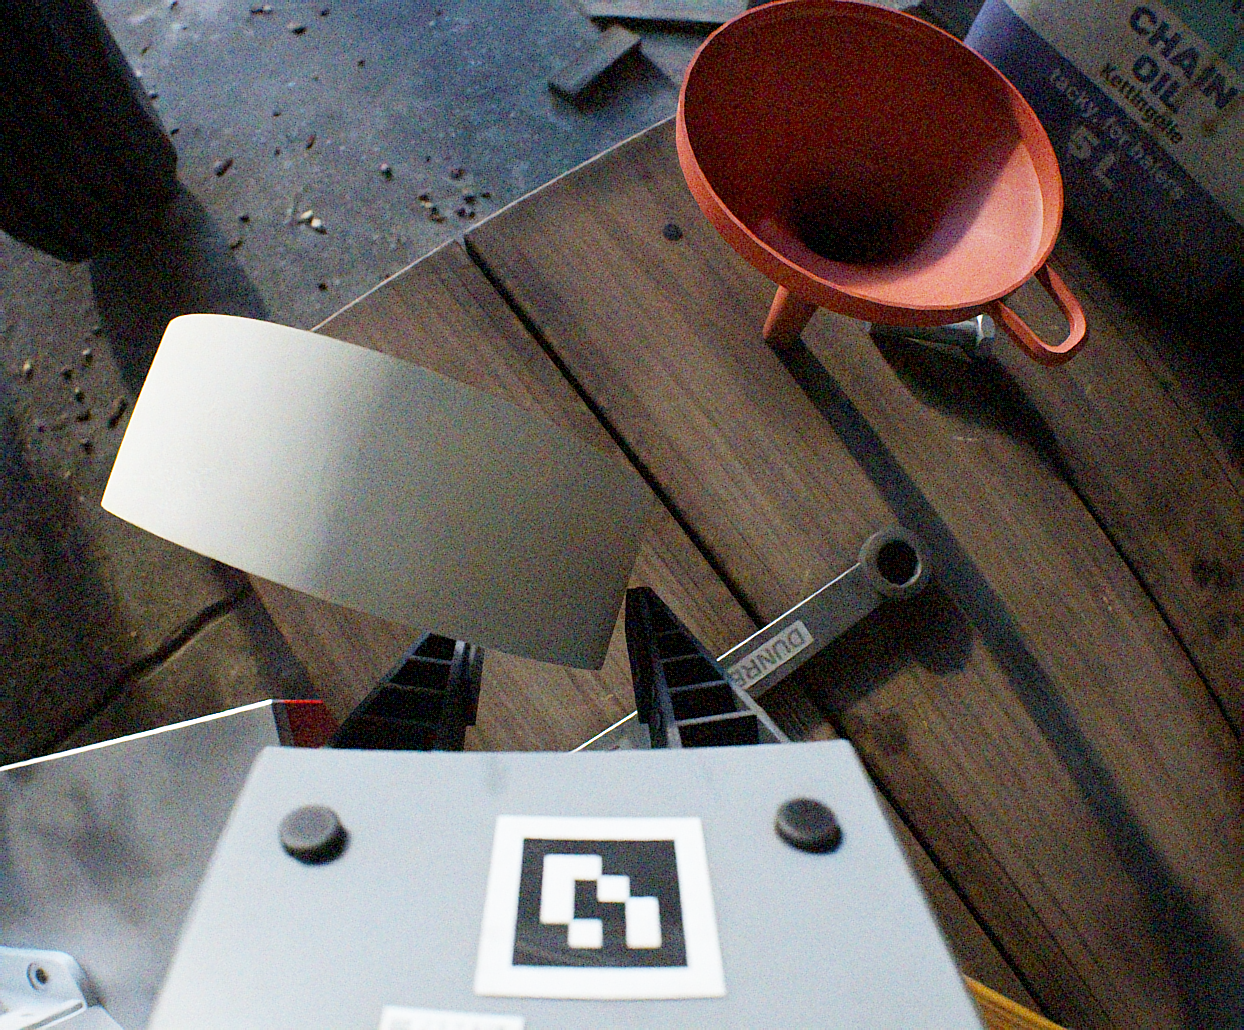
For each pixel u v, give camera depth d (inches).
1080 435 12.74
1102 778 11.36
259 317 49.06
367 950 2.15
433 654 5.49
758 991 2.08
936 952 2.17
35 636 43.44
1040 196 8.15
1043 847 11.08
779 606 11.83
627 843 2.63
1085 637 11.90
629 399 12.50
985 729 11.50
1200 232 11.31
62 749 41.82
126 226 41.75
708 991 2.07
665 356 12.70
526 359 12.57
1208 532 12.44
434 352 12.54
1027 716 11.56
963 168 8.71
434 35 55.44
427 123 53.19
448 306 12.74
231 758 13.10
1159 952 10.65
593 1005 2.03
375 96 53.74
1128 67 10.22
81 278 49.47
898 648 11.75
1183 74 9.45
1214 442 12.88
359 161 52.22
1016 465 12.54
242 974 2.00
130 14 56.20
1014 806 11.22
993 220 8.40
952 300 7.93
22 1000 11.13
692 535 12.35
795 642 11.43
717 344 12.79
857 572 11.70
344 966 2.08
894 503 12.29
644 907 2.36
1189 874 10.98
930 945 2.20
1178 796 11.30
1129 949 10.67
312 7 56.15
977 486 12.42
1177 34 9.01
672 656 5.63
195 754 13.07
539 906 2.35
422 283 12.83
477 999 2.02
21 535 44.91
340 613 11.51
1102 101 11.14
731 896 2.42
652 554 11.92
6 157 29.78
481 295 12.81
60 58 28.41
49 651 43.28
